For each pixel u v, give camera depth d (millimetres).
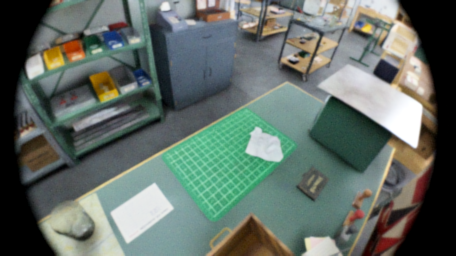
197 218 510
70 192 1354
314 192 582
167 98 2100
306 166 667
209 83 2214
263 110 872
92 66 1525
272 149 690
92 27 1351
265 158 667
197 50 1814
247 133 753
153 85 1648
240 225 424
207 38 1810
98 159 1602
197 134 726
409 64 1818
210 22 1818
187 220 504
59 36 1211
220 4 2062
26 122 1119
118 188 546
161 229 480
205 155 659
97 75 1476
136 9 1507
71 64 1094
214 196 557
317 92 2707
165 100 2213
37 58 1033
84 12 1245
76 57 1111
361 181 635
